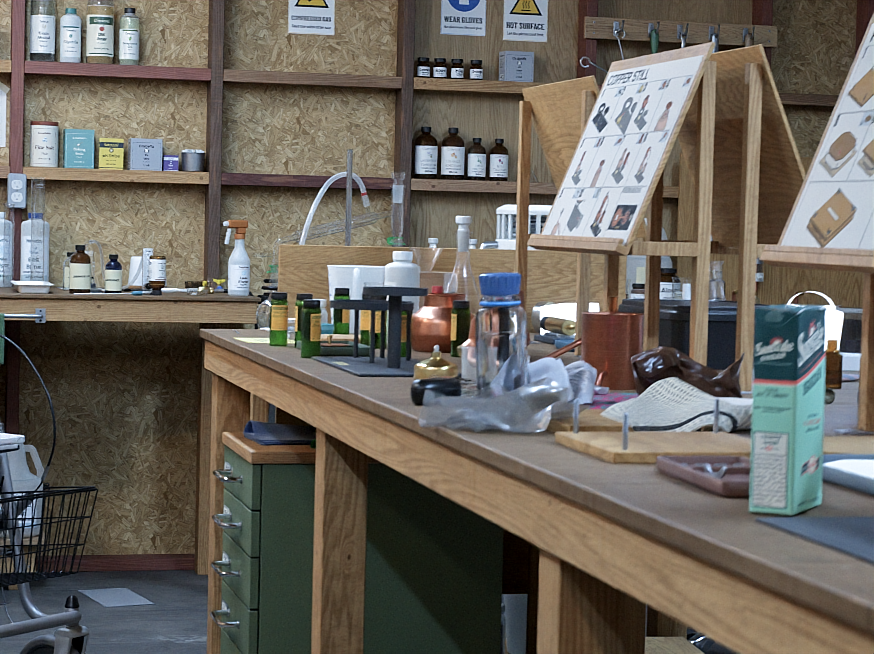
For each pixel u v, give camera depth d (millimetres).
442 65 6903
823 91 7233
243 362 3969
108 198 6665
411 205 6904
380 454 2836
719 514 1799
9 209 6507
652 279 3486
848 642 1438
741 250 3104
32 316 5894
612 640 2132
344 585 3307
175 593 6287
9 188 6453
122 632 5685
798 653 1517
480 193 6959
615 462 2160
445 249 4621
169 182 6620
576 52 7011
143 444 6736
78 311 5970
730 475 2048
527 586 4711
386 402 2805
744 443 2275
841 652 1449
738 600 1627
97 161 6650
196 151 6658
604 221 3184
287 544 4068
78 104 6626
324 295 4562
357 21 6826
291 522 4067
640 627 4224
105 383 6696
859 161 2409
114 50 6643
